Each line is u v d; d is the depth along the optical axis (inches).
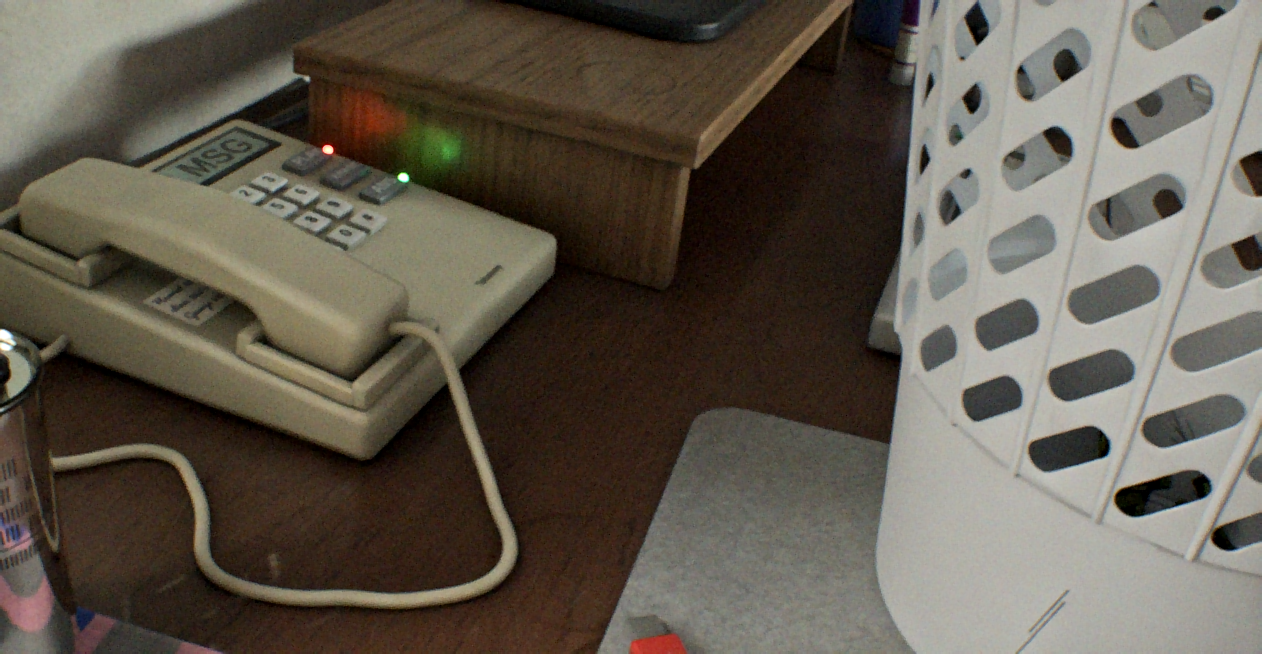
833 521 19.65
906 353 16.10
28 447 13.56
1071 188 12.07
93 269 20.80
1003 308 20.00
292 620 16.90
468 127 26.52
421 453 20.58
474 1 31.10
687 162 24.37
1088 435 21.11
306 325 19.61
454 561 18.31
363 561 18.12
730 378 23.52
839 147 34.96
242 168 25.68
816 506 19.96
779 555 18.81
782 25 31.83
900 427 17.00
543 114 25.21
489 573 17.86
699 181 31.78
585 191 26.03
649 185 25.37
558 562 18.50
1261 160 38.44
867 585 18.34
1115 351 20.48
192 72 31.25
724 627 17.32
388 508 19.25
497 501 19.27
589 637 17.16
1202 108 39.00
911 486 16.52
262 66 34.06
